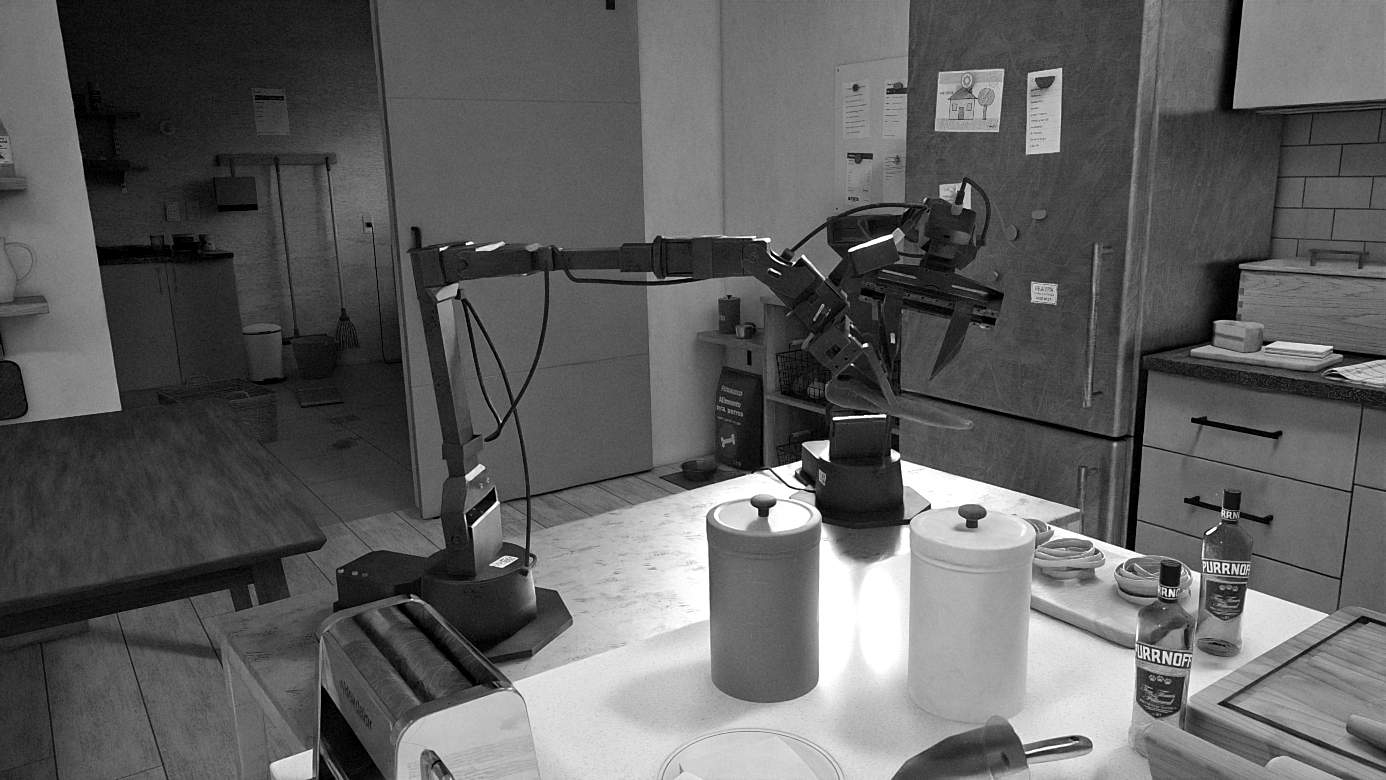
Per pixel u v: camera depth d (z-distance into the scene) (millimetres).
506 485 4160
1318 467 2071
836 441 1529
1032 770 765
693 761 746
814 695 878
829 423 1532
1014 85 2451
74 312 3239
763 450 4627
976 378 2678
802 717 844
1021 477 2603
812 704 864
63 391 3259
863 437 1534
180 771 2358
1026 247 2489
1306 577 2123
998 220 2546
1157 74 2223
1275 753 743
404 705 644
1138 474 2439
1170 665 753
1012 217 2510
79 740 2501
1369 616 941
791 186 4200
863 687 890
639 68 4249
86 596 1518
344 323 7136
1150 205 2281
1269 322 2415
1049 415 2504
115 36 6159
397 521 3998
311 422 5633
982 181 2570
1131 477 2424
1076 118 2327
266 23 6614
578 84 4042
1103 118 2271
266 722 2556
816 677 893
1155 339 2382
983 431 2684
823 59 3936
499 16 3811
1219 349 2308
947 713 835
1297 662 867
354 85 6989
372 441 5203
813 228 4125
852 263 1011
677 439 4690
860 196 3865
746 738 788
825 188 4031
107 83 6175
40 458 2198
